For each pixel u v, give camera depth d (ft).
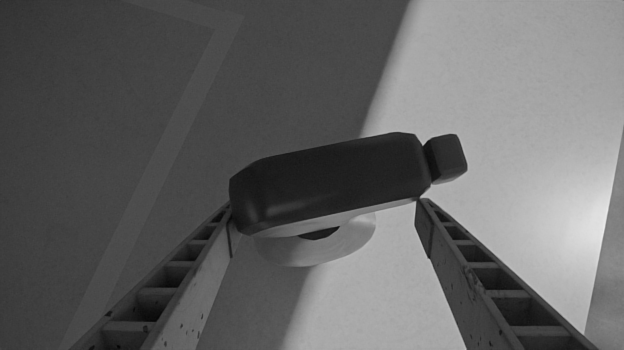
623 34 1.455
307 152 0.441
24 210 1.328
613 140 1.355
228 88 1.424
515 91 1.405
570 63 1.428
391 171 0.433
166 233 1.302
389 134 0.450
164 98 1.419
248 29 1.482
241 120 1.394
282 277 1.263
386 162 0.435
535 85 1.409
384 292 1.246
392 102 1.401
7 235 1.308
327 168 0.433
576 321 1.215
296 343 1.214
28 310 1.249
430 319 1.225
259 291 1.253
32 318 1.243
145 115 1.404
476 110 1.389
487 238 1.282
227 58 1.454
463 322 0.341
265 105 1.406
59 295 1.259
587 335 3.506
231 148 1.369
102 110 1.412
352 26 1.478
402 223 1.298
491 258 0.360
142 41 1.477
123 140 1.383
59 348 1.219
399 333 1.216
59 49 1.476
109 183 1.346
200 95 1.419
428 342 1.209
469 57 1.440
